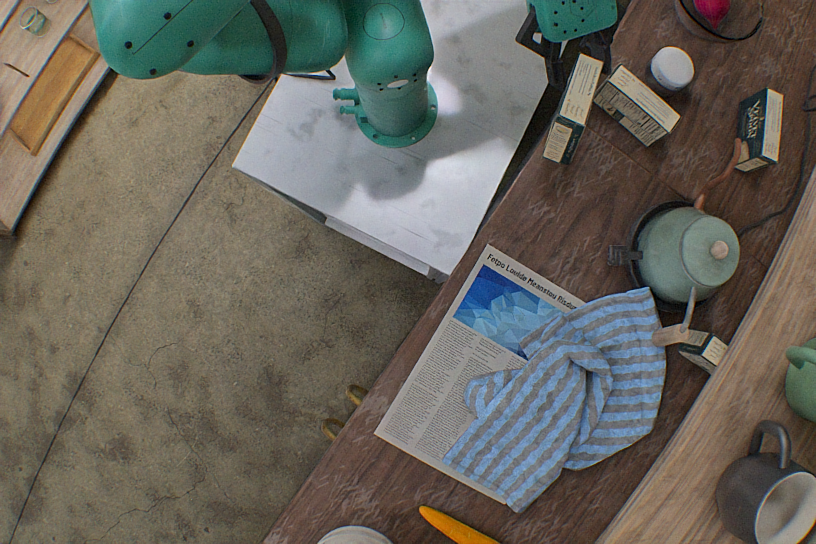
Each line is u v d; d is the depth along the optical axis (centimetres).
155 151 174.2
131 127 174.8
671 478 46.1
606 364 75.1
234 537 166.1
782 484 43.3
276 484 167.3
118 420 168.6
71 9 140.8
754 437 43.2
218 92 175.3
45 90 167.2
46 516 166.1
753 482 39.3
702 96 82.9
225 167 173.7
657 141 78.4
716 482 46.0
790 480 42.3
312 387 169.3
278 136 90.4
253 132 90.5
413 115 81.2
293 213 172.6
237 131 174.4
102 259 172.1
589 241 81.5
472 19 91.6
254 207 172.8
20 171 166.3
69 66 167.7
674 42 83.5
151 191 173.4
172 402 169.0
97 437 168.2
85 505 166.5
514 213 81.8
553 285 81.1
